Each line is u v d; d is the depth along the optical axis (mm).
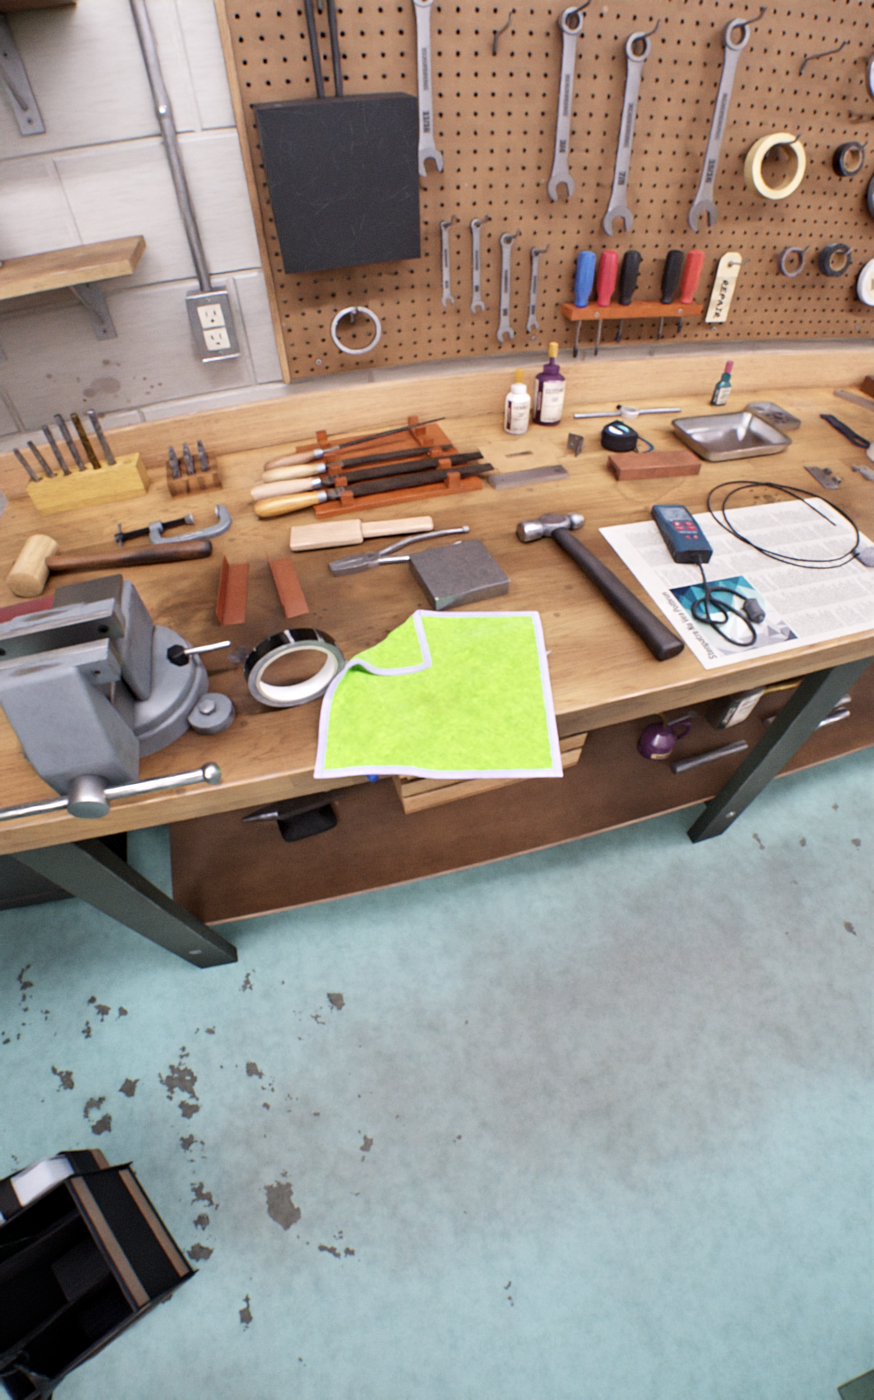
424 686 688
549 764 616
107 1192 885
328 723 649
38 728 472
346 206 737
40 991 1233
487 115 730
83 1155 947
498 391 1104
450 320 967
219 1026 1199
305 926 1354
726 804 1281
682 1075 1112
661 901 1371
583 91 726
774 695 1504
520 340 1025
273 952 1312
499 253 893
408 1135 1058
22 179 667
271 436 1061
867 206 935
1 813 489
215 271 833
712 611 762
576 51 685
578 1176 998
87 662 465
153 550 833
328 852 1256
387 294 907
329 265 801
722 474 990
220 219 778
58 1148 1020
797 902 1346
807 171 870
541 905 1379
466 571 784
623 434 1010
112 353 884
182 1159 1020
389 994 1249
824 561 827
